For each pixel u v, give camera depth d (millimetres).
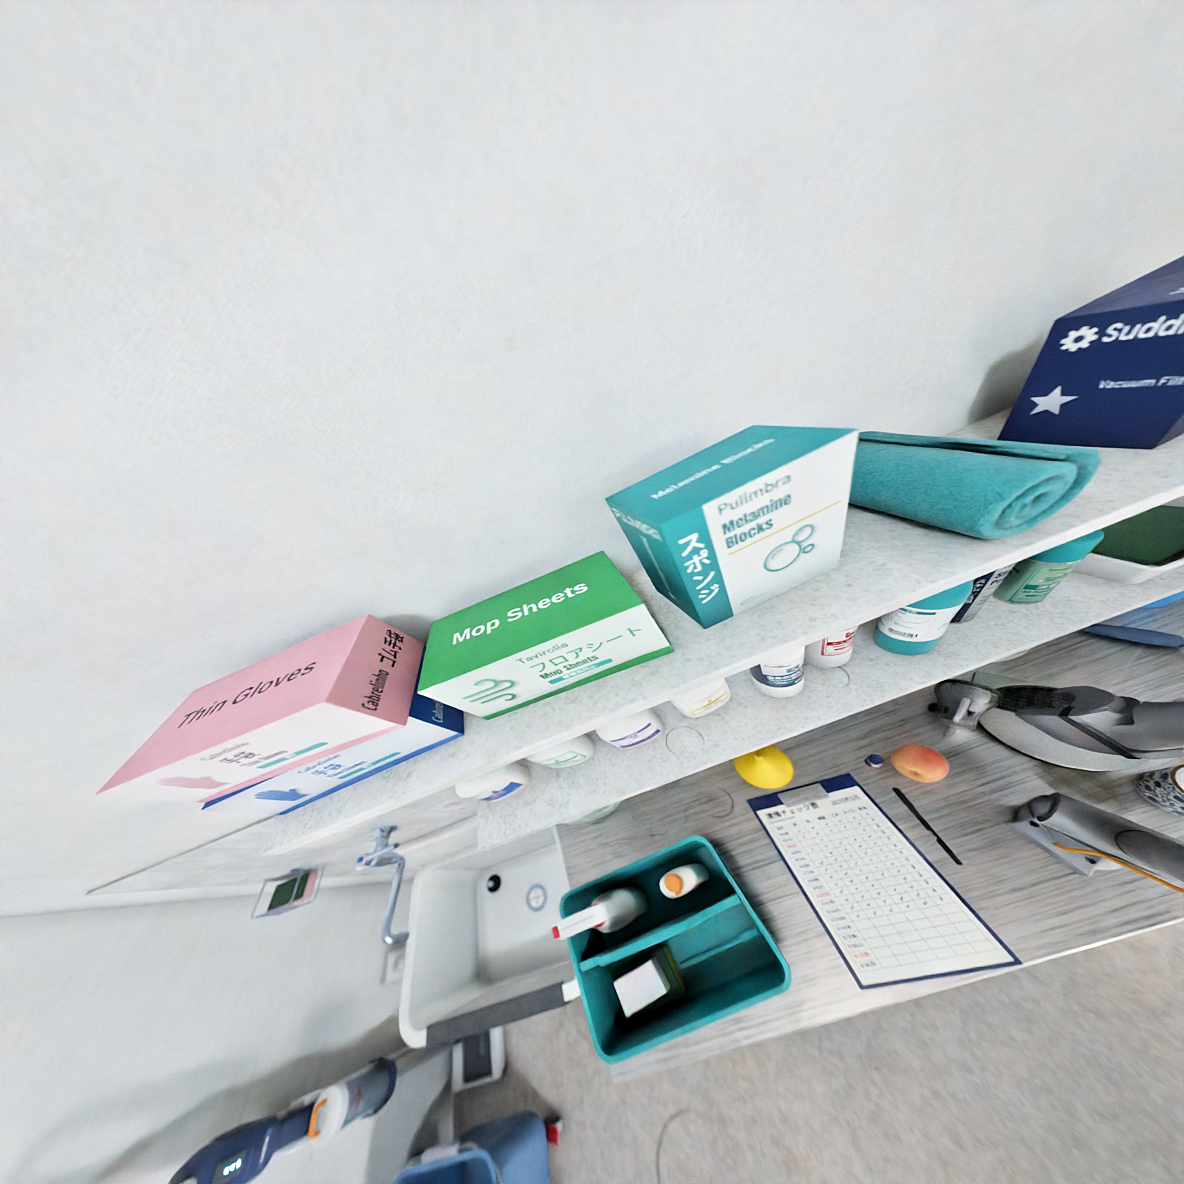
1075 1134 715
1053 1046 789
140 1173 642
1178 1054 733
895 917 539
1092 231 267
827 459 209
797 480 213
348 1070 938
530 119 168
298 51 142
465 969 1014
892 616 446
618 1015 557
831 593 282
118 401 203
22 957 678
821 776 713
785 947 561
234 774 269
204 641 338
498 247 196
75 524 242
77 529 244
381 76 150
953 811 602
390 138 162
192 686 375
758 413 308
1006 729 646
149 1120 679
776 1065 908
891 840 603
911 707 742
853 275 249
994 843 558
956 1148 749
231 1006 845
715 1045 517
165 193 158
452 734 316
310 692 238
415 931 979
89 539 250
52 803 463
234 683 307
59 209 154
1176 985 787
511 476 294
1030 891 511
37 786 431
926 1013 880
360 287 194
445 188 176
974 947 492
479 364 233
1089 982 828
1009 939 488
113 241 164
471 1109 1053
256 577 303
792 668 432
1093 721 431
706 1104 905
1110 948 850
